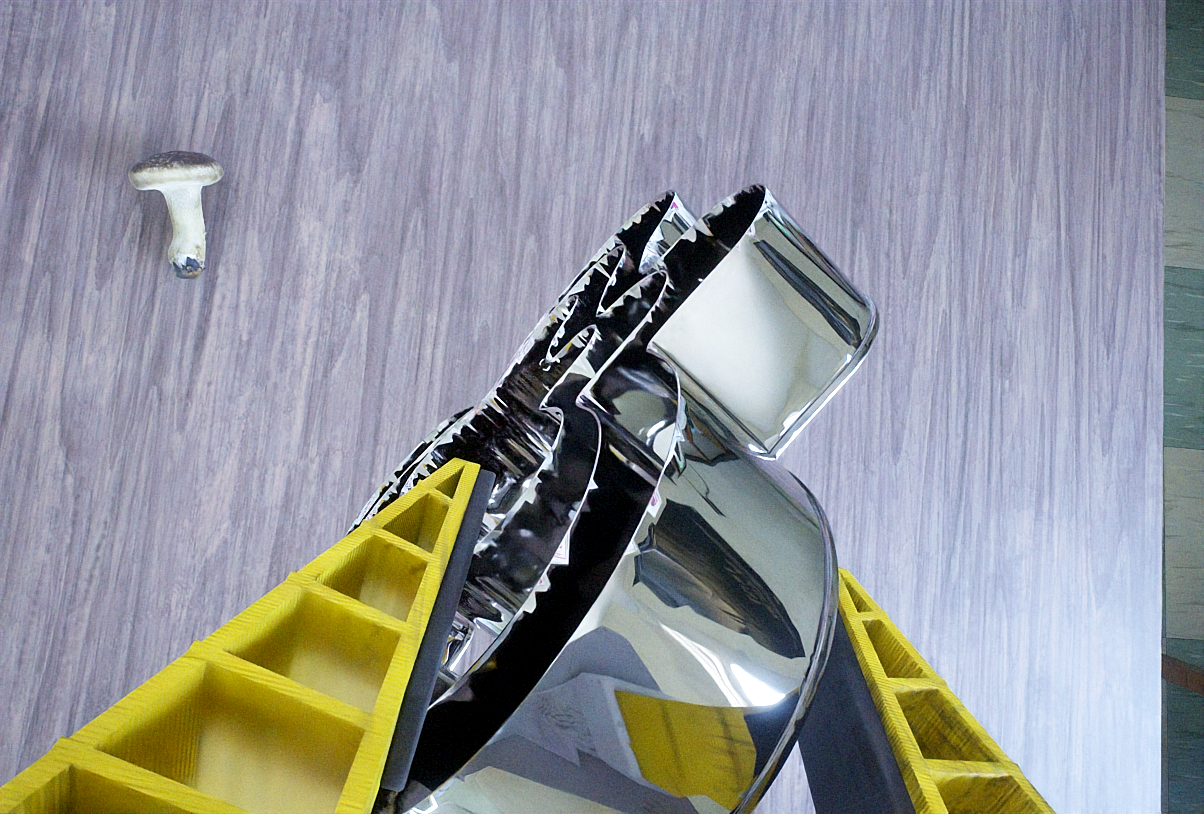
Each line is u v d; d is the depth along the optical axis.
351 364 0.361
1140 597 0.382
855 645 0.075
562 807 0.061
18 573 0.338
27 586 0.338
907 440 0.380
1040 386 0.390
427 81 0.380
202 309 0.358
